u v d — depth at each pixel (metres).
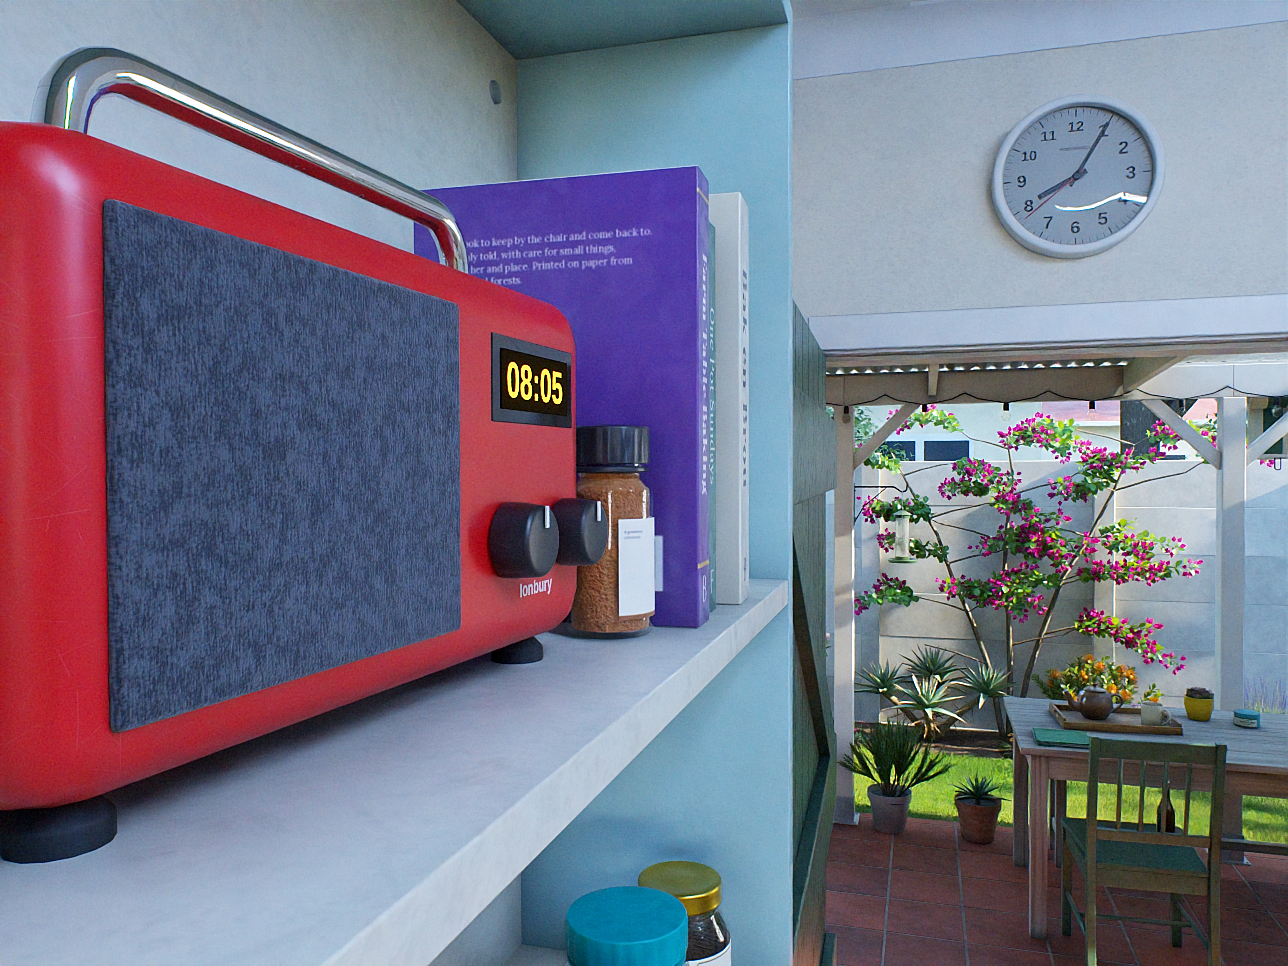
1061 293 1.584
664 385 0.478
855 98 1.674
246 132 0.275
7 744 0.180
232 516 0.218
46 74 0.223
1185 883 3.185
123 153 0.200
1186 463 6.107
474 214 0.504
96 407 0.188
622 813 0.727
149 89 0.243
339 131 0.516
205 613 0.210
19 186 0.179
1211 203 1.519
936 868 4.247
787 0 0.669
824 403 1.652
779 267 0.684
